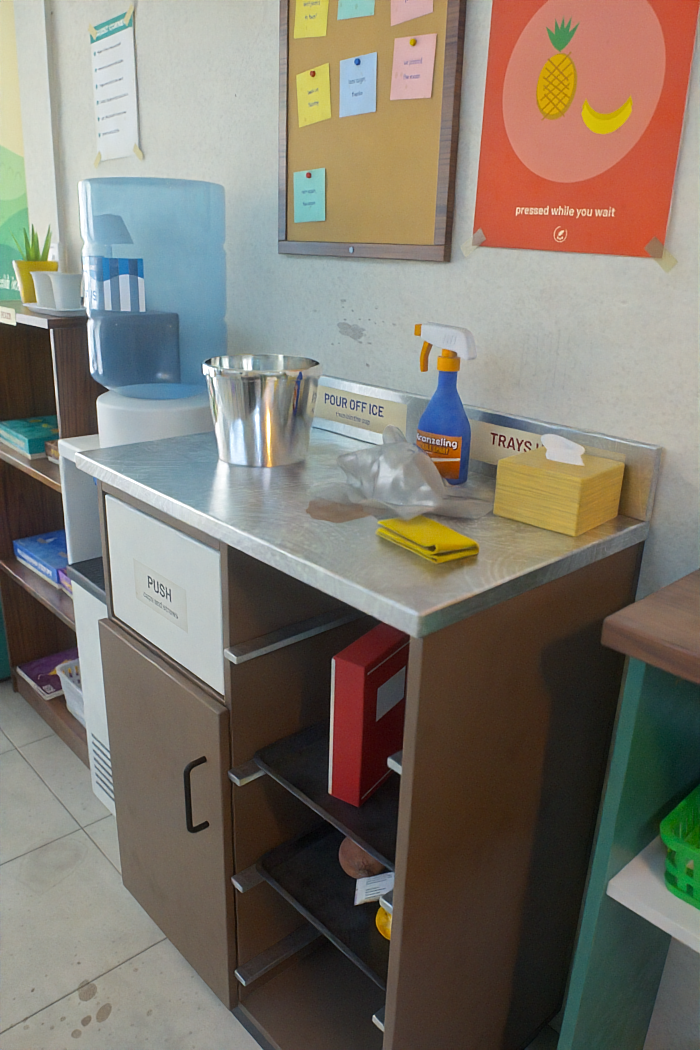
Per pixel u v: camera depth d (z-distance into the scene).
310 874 1.230
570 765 1.085
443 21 1.104
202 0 1.511
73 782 1.975
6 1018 1.355
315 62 1.304
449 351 1.116
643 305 0.992
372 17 1.196
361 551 0.902
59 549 2.143
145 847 1.438
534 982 1.222
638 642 0.756
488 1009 1.131
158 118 1.704
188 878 1.322
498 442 1.181
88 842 1.778
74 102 1.968
